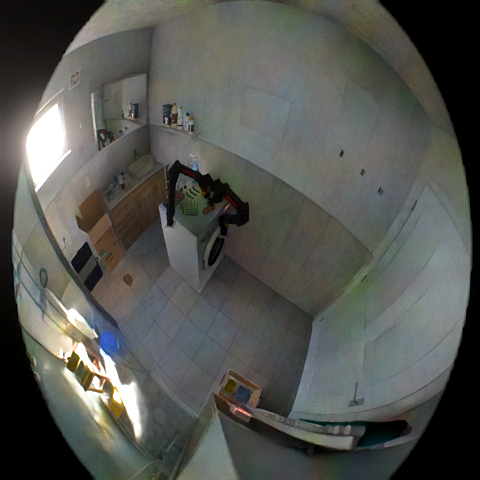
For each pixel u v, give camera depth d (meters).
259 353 1.624
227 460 0.103
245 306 1.919
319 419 0.789
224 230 1.253
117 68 0.730
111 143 1.234
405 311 0.480
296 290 1.912
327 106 0.787
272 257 1.839
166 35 0.820
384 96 0.451
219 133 1.350
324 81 0.692
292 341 1.766
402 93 0.308
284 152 1.164
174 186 1.040
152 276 1.818
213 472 0.101
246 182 1.500
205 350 1.522
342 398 0.717
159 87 1.284
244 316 1.844
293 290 1.940
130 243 1.856
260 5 0.485
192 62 0.997
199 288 1.770
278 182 1.332
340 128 0.817
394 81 0.312
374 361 0.602
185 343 1.505
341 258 1.341
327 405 0.824
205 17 0.653
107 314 1.116
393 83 0.329
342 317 1.290
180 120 1.308
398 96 0.353
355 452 0.219
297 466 0.126
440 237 0.245
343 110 0.731
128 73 0.920
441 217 0.234
